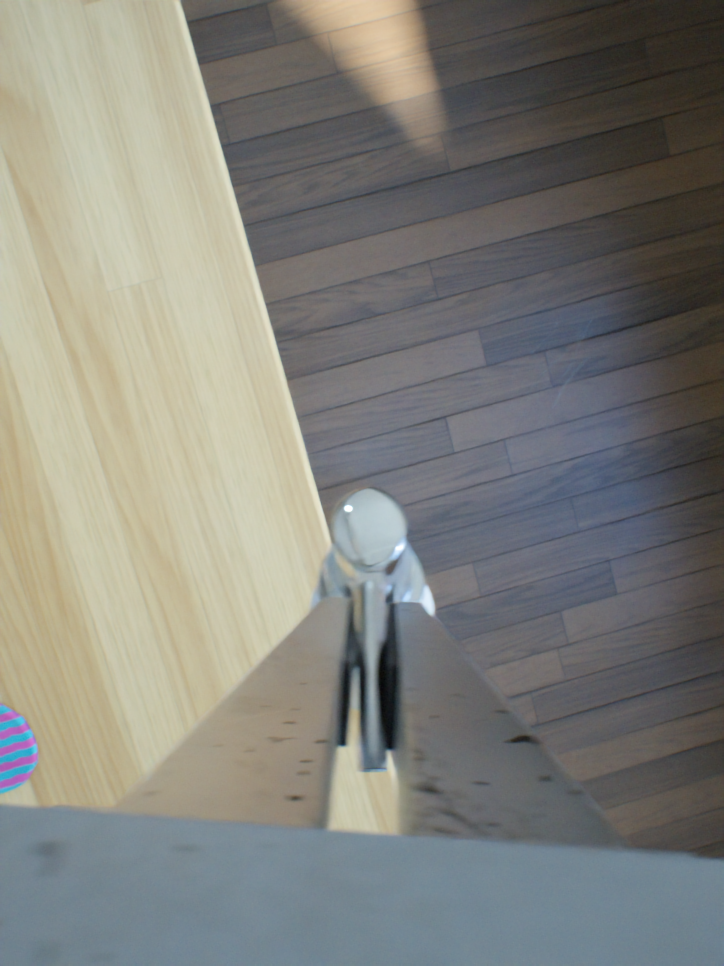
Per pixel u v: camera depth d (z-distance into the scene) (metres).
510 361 1.385
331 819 0.548
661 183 1.370
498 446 1.400
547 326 1.383
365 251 1.345
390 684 0.113
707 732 1.491
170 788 0.073
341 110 1.317
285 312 1.347
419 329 1.367
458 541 1.414
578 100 1.344
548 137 1.347
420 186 1.340
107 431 0.507
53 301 0.496
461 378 1.382
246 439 0.514
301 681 0.102
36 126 0.484
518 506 1.415
